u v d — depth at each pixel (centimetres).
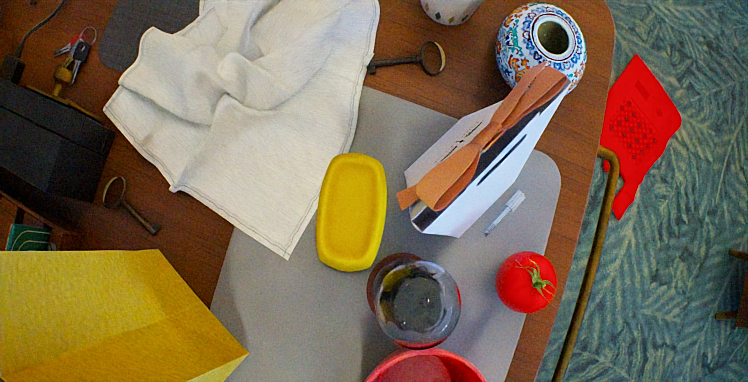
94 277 29.4
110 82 46.1
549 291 36.9
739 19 149.0
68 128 36.4
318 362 42.7
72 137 37.4
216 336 40.4
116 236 44.0
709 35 146.8
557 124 46.5
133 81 44.6
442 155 39.2
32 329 20.8
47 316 22.6
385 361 33.7
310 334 43.0
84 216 44.1
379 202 30.2
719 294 133.6
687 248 135.6
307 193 44.6
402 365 42.1
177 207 44.5
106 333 27.9
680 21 146.9
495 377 42.8
